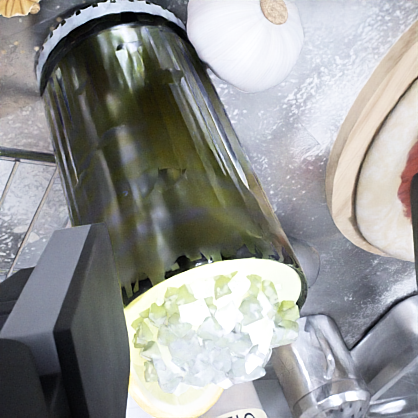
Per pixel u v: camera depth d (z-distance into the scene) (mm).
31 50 314
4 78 321
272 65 293
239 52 285
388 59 385
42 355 60
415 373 749
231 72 291
